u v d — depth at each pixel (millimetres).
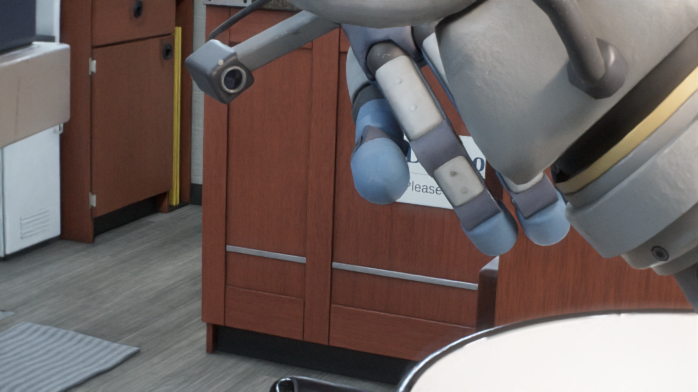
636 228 258
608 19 244
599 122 257
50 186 4410
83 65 4392
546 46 248
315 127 3231
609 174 258
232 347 3516
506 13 249
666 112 249
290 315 3363
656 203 252
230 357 3492
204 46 555
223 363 3445
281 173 3303
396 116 411
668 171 248
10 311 3769
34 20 745
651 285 694
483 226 406
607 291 704
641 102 253
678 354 520
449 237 3155
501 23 250
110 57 4452
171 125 4890
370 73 429
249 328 3420
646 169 250
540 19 247
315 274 3310
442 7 249
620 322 513
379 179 395
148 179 4786
